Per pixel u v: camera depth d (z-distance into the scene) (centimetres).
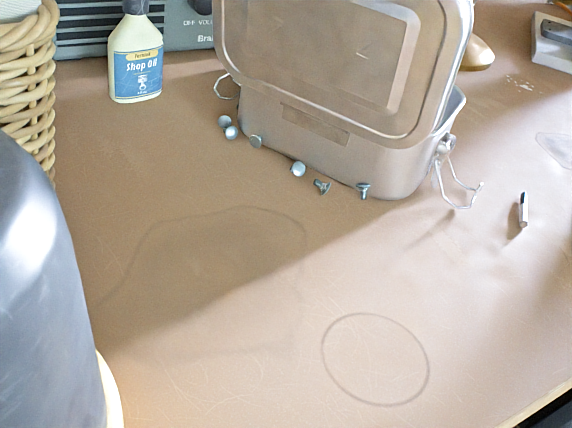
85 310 19.2
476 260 40.7
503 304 37.5
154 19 54.6
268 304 34.2
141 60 47.6
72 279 17.2
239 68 42.2
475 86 65.8
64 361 16.8
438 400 30.7
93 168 41.7
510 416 30.6
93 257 34.8
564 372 33.7
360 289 36.5
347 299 35.6
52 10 24.0
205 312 32.9
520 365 33.6
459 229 43.3
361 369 31.5
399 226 42.3
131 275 34.2
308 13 35.6
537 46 76.4
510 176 50.9
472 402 30.9
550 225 45.8
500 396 31.5
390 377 31.4
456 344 34.1
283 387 29.8
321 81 38.4
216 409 28.1
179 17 55.9
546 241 44.0
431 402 30.5
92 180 40.6
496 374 32.8
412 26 32.2
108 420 23.5
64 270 16.5
